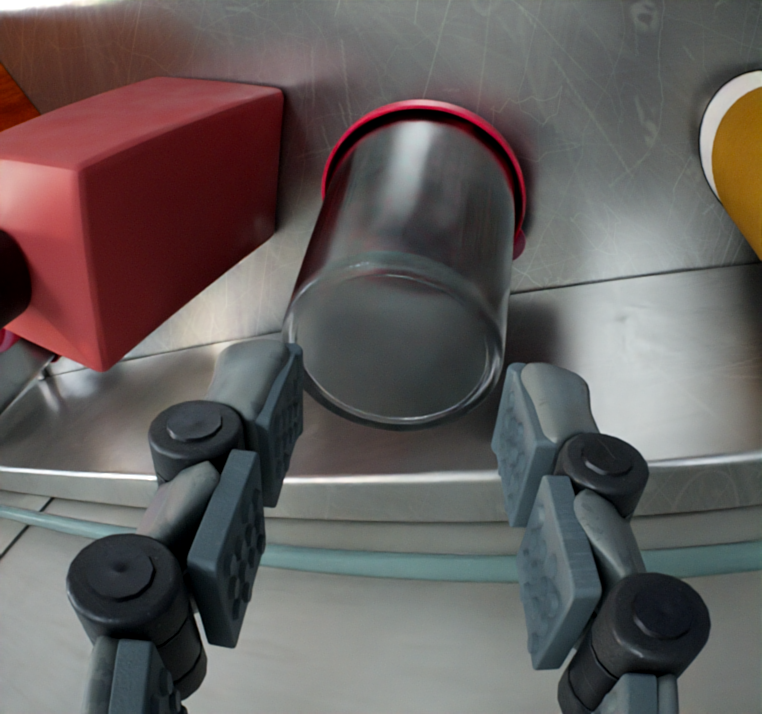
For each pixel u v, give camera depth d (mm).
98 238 166
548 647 63
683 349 179
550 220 237
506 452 93
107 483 247
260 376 87
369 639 153
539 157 223
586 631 66
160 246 199
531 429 82
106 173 158
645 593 55
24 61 275
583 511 67
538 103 210
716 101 167
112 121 184
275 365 90
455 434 185
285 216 280
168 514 63
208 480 68
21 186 155
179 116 191
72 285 171
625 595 56
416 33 210
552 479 73
